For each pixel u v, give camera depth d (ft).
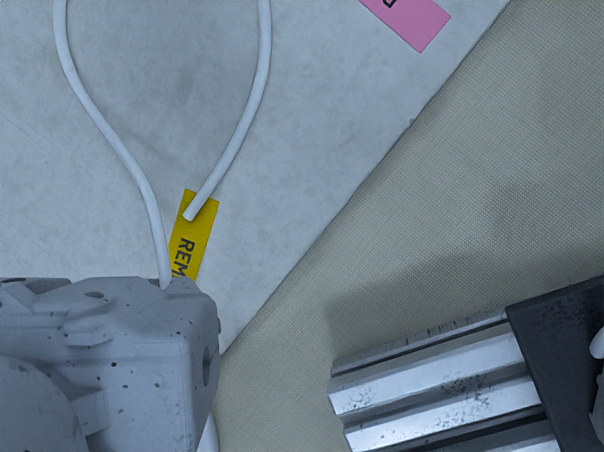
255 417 0.747
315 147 0.670
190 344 0.344
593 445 0.541
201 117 0.693
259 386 0.737
